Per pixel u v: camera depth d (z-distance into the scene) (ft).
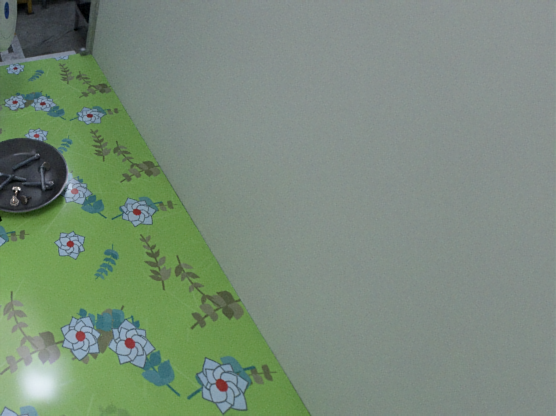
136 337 1.504
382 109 0.852
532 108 0.616
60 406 1.356
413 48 0.767
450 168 0.745
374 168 0.898
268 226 1.316
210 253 1.739
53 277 1.701
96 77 2.767
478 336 0.755
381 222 0.908
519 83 0.625
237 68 1.310
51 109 2.538
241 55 1.277
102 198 1.994
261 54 1.185
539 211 0.632
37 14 9.820
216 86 1.451
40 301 1.627
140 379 1.401
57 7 10.040
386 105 0.842
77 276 1.697
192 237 1.802
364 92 0.885
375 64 0.848
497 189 0.680
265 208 1.312
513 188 0.658
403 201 0.847
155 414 1.323
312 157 1.070
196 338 1.489
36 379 1.420
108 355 1.464
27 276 1.711
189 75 1.627
